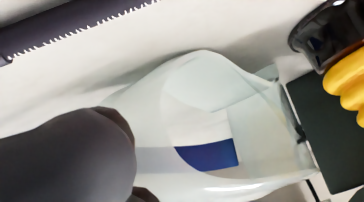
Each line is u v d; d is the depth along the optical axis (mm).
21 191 52
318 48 307
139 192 69
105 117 57
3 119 293
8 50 194
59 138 52
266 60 356
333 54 301
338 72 300
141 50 267
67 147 52
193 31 266
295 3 278
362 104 309
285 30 312
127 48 258
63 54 241
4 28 194
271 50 339
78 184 52
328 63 308
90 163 52
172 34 261
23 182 52
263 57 347
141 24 238
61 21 191
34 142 53
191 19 252
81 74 270
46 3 195
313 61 319
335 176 413
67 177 51
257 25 289
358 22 286
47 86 270
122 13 193
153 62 288
